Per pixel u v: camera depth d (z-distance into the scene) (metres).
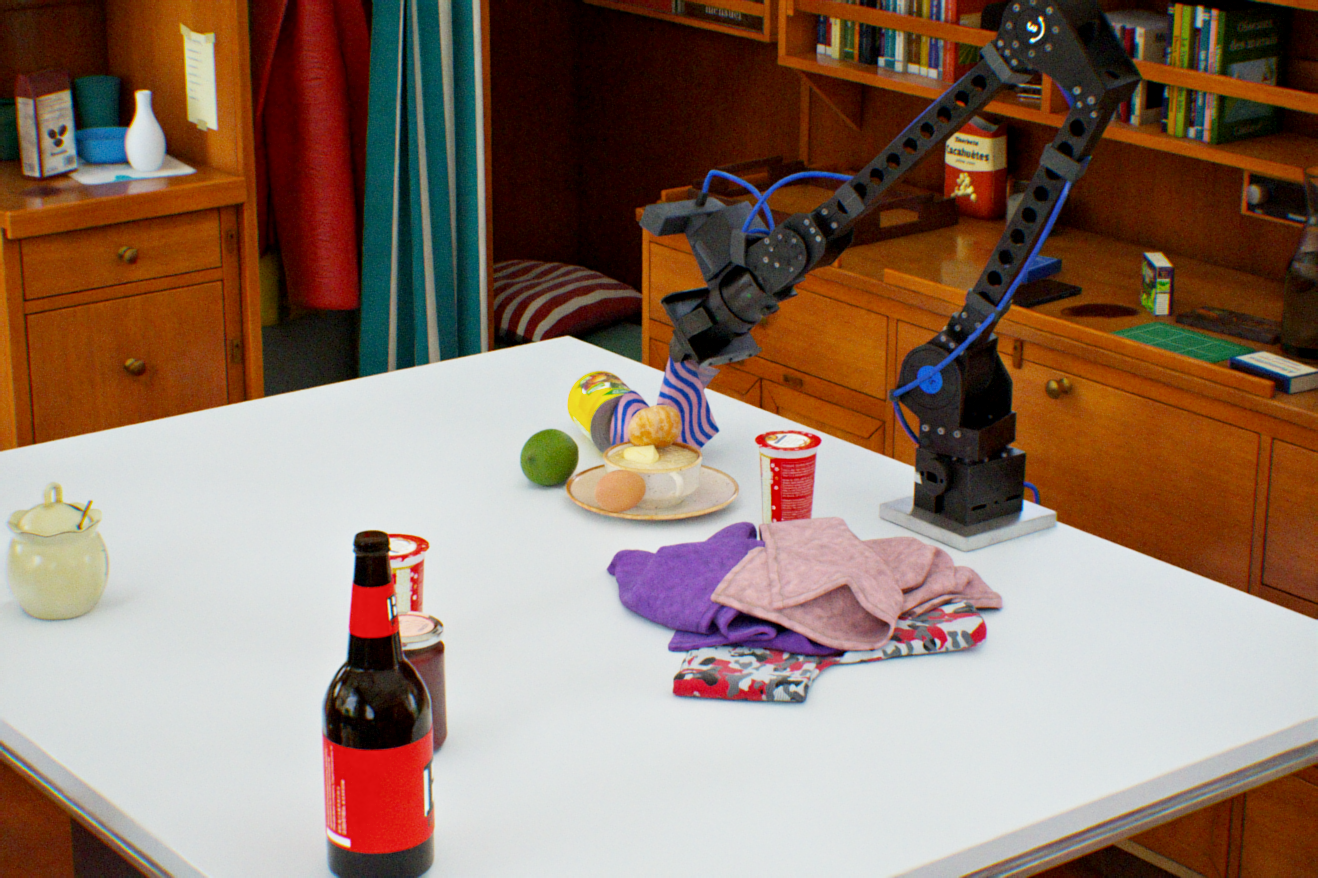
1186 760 2.358
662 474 2.924
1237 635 2.629
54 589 2.627
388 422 3.257
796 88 4.782
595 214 5.329
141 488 3.027
